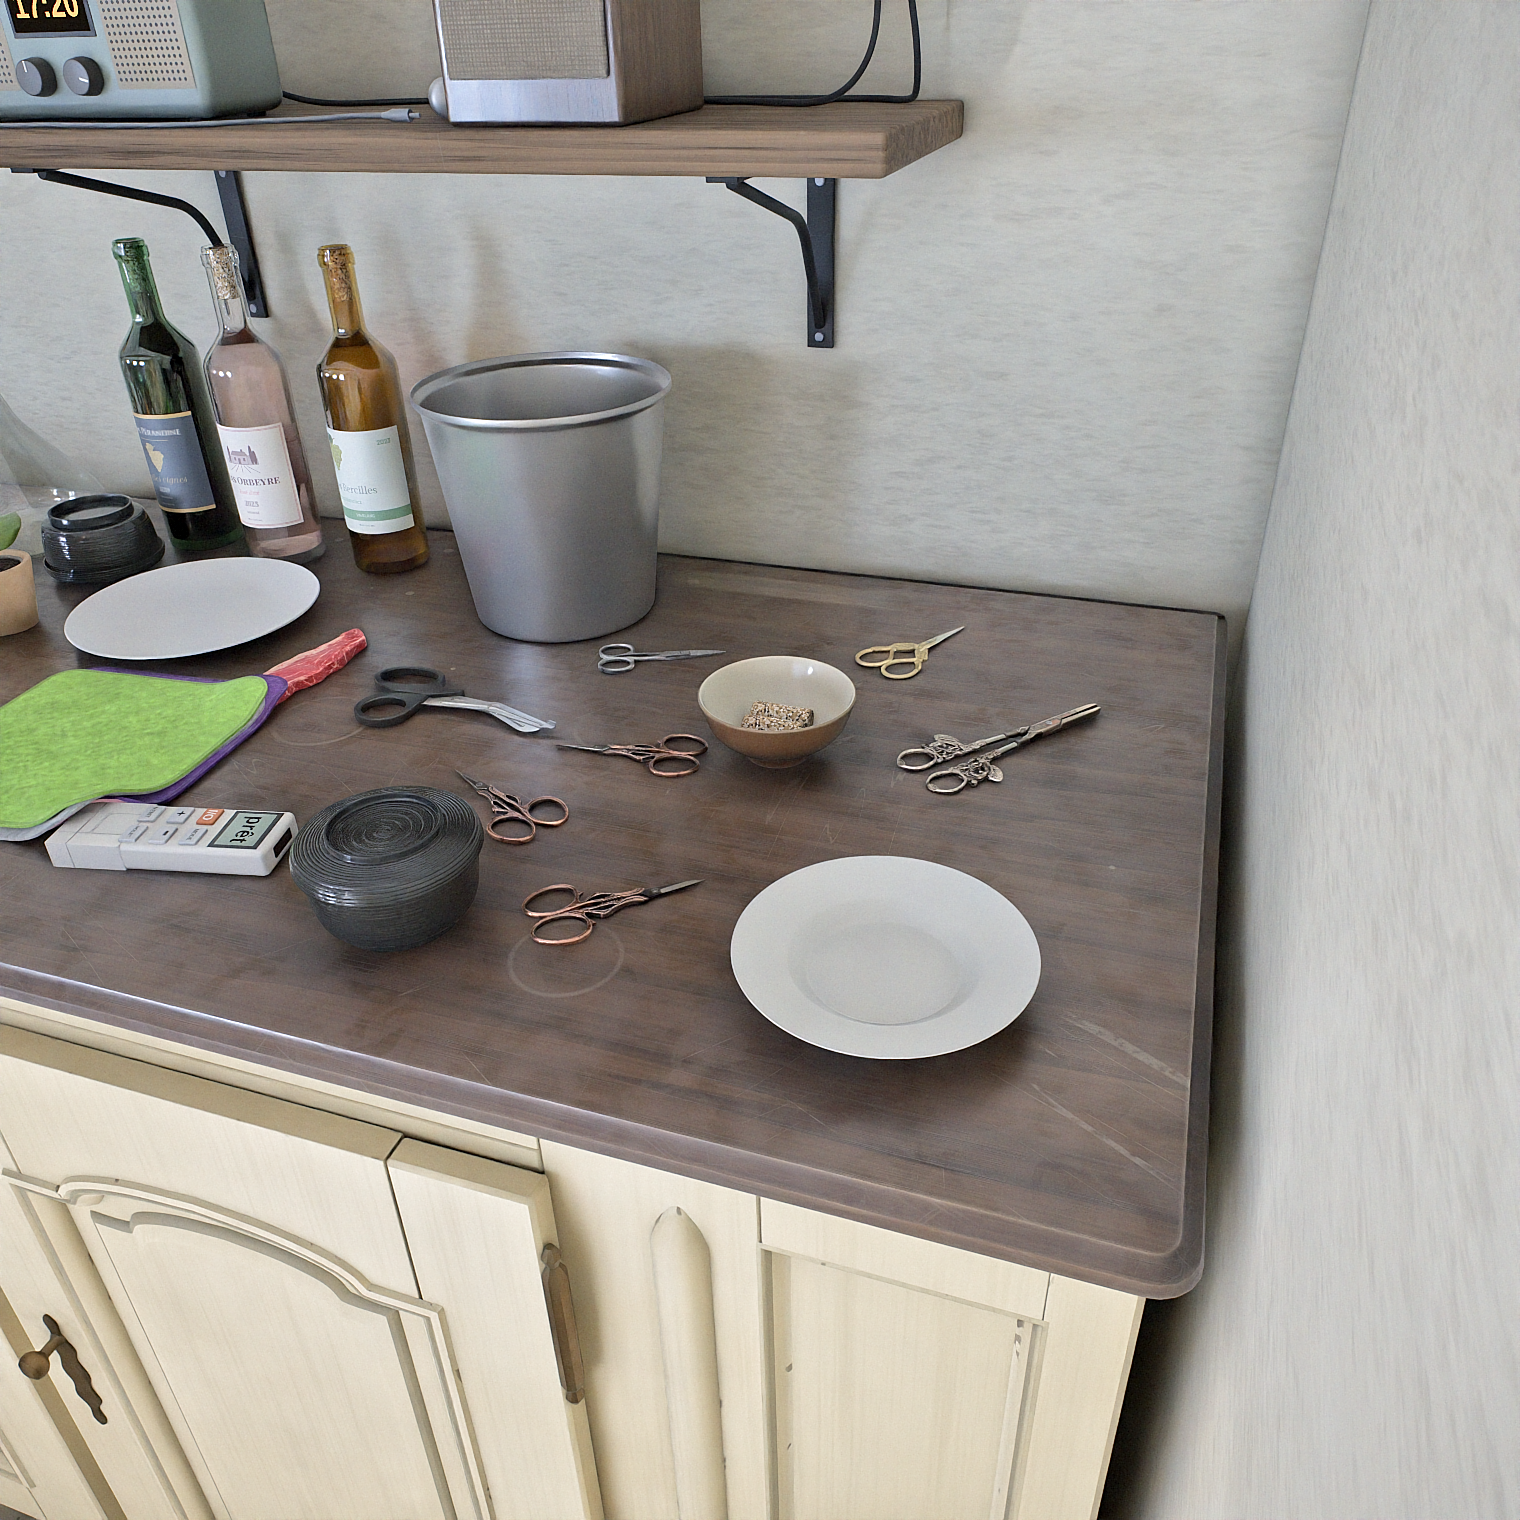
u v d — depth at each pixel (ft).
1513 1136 0.790
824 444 3.895
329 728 3.193
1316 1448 1.190
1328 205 3.139
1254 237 3.227
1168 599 3.787
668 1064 2.151
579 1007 2.280
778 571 3.988
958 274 3.510
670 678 3.378
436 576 4.029
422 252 4.010
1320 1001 1.536
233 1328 2.911
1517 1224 0.760
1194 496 3.607
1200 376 3.439
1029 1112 2.037
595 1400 2.659
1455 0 1.699
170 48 3.150
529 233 3.860
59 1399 3.614
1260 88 3.062
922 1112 2.044
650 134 2.732
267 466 3.933
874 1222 1.913
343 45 3.752
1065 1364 2.087
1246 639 3.621
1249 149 3.133
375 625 3.721
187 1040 2.289
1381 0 2.658
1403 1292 0.980
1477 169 1.374
